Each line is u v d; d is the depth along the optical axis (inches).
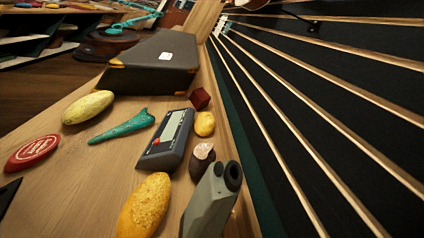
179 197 8.33
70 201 7.02
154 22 143.60
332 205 5.41
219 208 6.69
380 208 4.49
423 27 5.54
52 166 8.09
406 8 6.26
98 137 9.97
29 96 33.97
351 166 5.46
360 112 5.96
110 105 13.44
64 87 39.72
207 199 6.78
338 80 7.65
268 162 8.48
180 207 7.92
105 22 77.48
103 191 7.68
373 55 6.83
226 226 7.70
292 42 11.57
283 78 10.58
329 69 7.94
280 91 10.24
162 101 16.02
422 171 4.17
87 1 74.86
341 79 7.18
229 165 8.02
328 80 7.70
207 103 17.25
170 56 20.44
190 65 19.25
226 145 11.95
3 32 39.76
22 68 42.31
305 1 12.61
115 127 10.94
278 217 7.20
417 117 4.93
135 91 15.42
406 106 4.99
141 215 6.72
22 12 34.21
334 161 5.95
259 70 13.74
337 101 6.87
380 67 6.09
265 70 12.92
